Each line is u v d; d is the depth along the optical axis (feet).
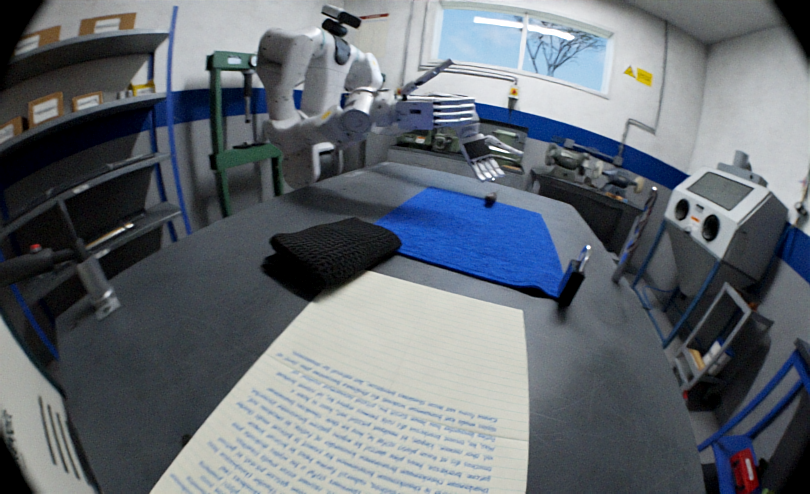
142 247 3.809
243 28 4.075
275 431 0.456
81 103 1.194
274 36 1.507
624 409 0.533
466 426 0.534
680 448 0.344
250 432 0.434
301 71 1.852
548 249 1.465
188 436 0.364
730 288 2.173
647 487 0.288
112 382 0.362
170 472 0.265
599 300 1.055
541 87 6.165
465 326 0.853
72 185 1.496
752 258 1.896
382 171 2.841
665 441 0.389
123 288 0.688
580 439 0.476
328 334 0.754
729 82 2.116
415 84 1.444
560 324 0.893
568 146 6.563
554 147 6.127
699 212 3.146
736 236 2.046
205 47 3.477
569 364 0.716
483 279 1.126
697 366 2.582
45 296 1.373
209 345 0.616
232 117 5.192
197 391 0.477
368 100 1.637
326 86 2.296
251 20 4.125
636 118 5.253
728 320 2.623
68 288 1.973
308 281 0.904
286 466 0.390
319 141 2.002
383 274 1.078
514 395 0.616
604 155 6.197
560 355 0.752
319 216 1.542
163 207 3.802
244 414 0.469
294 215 1.522
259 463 0.377
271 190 7.535
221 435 0.402
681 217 3.926
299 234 1.057
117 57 1.676
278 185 6.730
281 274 0.953
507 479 0.407
